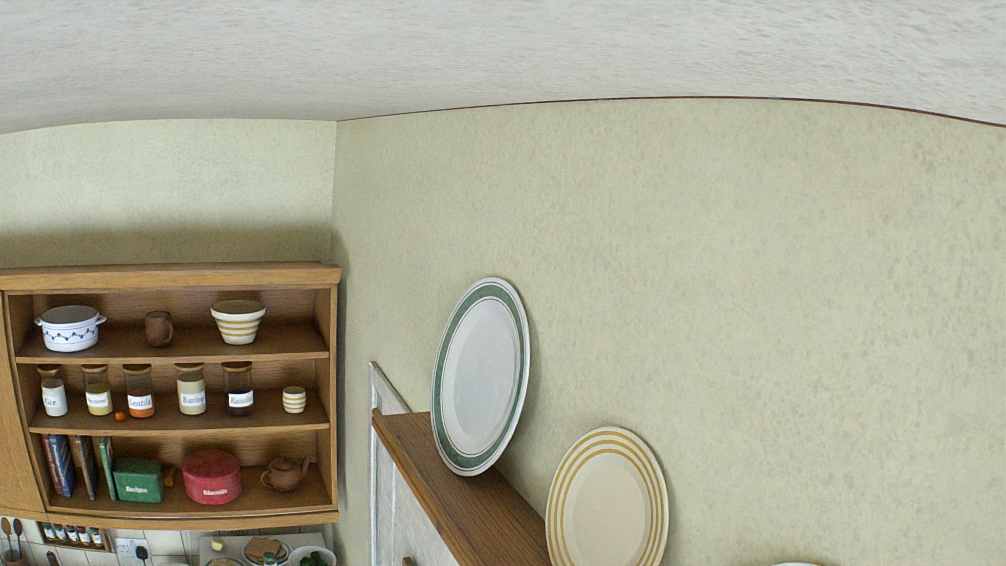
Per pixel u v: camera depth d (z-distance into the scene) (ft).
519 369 2.424
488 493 2.549
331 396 5.746
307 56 1.373
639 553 1.713
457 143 3.155
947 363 0.902
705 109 1.549
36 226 5.084
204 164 5.729
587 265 2.104
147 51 1.142
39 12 0.579
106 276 4.558
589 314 2.098
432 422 2.984
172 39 1.030
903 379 1.011
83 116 3.667
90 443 5.448
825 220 1.212
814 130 1.219
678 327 1.686
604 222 2.006
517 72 1.516
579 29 0.904
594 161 2.046
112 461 5.453
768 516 1.343
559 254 2.271
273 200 6.091
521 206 2.533
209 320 6.024
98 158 5.250
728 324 1.507
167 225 5.711
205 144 5.686
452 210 3.231
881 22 0.498
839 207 1.172
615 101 1.920
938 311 0.930
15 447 4.443
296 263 6.188
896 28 0.495
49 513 4.704
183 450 6.179
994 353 0.784
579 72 1.405
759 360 1.406
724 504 1.493
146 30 0.901
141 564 6.232
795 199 1.291
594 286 2.068
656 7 0.700
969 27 0.386
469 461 2.607
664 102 1.702
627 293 1.902
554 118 2.273
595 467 2.004
